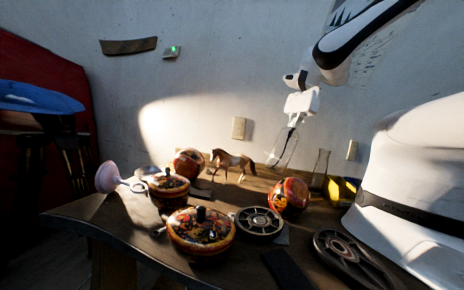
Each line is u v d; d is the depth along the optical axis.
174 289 0.592
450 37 0.485
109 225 0.260
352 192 0.478
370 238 0.291
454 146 0.232
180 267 0.209
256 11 0.597
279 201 0.389
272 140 0.722
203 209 0.237
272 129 0.713
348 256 0.239
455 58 0.490
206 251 0.192
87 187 0.819
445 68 0.495
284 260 0.240
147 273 0.805
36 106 0.673
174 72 0.786
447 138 0.220
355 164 0.615
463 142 0.218
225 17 0.644
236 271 0.220
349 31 0.256
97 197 0.340
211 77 0.739
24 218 0.823
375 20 0.243
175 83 0.797
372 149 0.327
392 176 0.269
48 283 0.809
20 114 0.805
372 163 0.307
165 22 0.737
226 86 0.730
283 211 0.383
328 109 0.617
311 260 0.241
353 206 0.343
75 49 0.982
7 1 1.017
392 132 0.278
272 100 0.687
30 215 0.836
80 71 0.943
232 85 0.721
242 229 0.308
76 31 0.938
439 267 0.260
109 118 1.026
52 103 0.689
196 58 0.738
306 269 0.222
